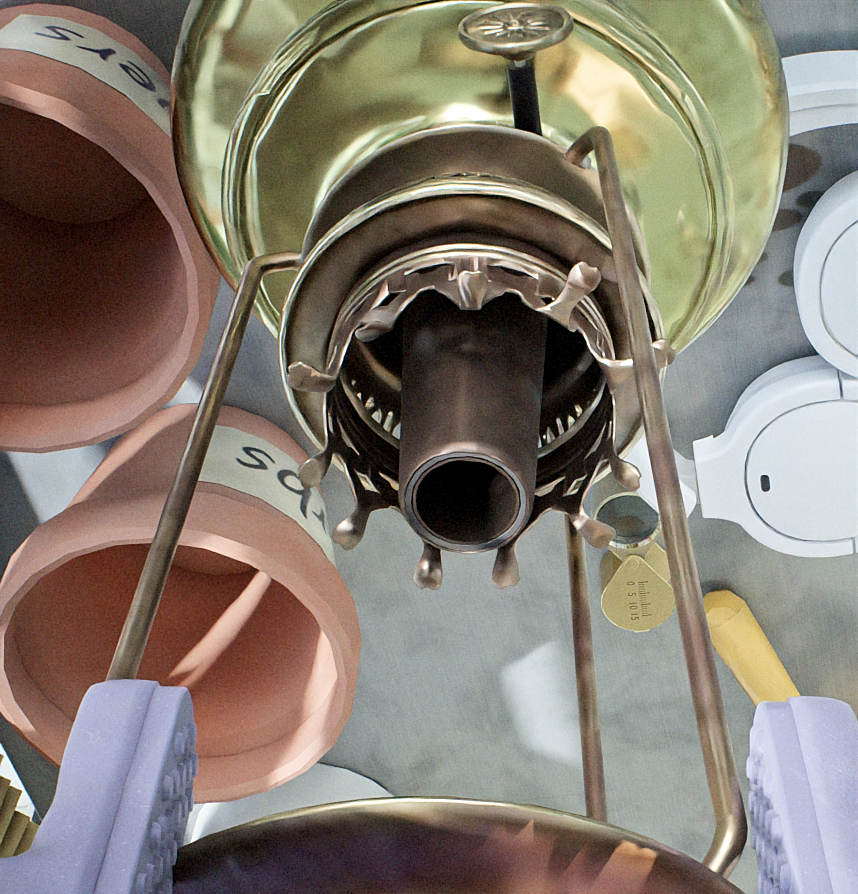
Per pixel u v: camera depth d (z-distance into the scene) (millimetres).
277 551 593
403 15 400
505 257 364
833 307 632
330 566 614
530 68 386
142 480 610
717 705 249
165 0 585
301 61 405
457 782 783
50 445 558
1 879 190
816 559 728
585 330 363
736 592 734
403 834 216
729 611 719
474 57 404
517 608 732
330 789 759
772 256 650
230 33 427
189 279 530
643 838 221
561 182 397
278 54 406
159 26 590
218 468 622
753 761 235
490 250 365
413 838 216
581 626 384
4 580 594
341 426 381
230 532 586
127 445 646
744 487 673
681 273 439
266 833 216
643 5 425
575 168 395
